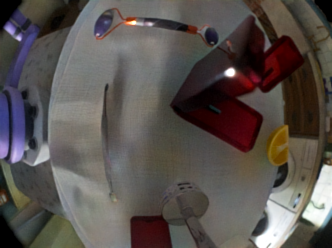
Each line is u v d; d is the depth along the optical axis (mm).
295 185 469
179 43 117
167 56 115
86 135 102
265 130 143
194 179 121
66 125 97
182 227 121
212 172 125
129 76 109
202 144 122
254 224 152
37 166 140
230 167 130
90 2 93
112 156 107
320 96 294
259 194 147
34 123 107
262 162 143
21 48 55
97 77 103
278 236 363
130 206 110
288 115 636
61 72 95
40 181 139
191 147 119
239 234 132
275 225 479
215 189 125
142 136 112
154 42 112
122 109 109
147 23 99
